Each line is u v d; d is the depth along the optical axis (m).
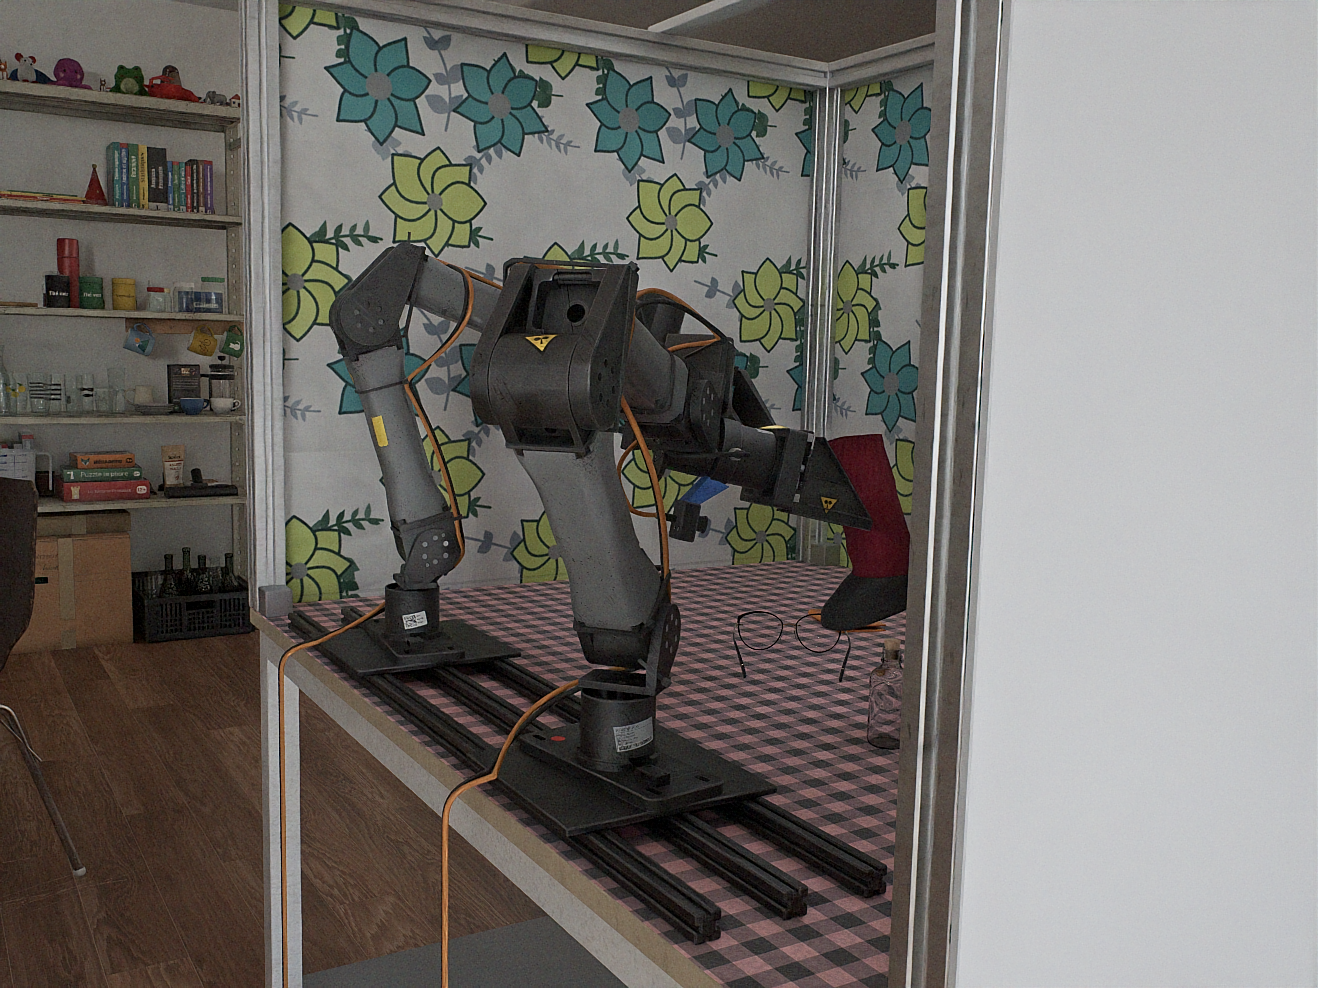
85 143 4.888
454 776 1.066
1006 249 0.514
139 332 4.671
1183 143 0.565
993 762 0.547
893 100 1.977
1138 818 0.607
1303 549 0.654
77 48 4.835
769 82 2.026
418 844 2.837
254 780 3.221
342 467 1.739
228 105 4.712
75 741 3.494
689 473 1.131
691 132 1.973
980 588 0.530
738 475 1.127
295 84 1.645
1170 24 0.551
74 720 3.683
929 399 0.551
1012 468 0.531
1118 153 0.543
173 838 2.837
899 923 0.583
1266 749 0.658
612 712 0.967
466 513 1.846
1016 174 0.512
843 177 2.090
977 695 0.537
